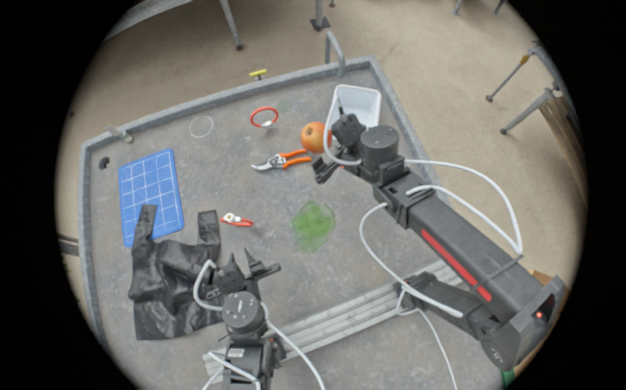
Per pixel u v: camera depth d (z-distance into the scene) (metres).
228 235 0.690
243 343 0.391
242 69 1.776
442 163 0.376
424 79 1.768
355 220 0.708
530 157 1.584
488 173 1.538
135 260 0.650
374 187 0.397
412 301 0.489
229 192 0.730
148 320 0.599
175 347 0.593
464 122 1.656
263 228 0.698
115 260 0.659
